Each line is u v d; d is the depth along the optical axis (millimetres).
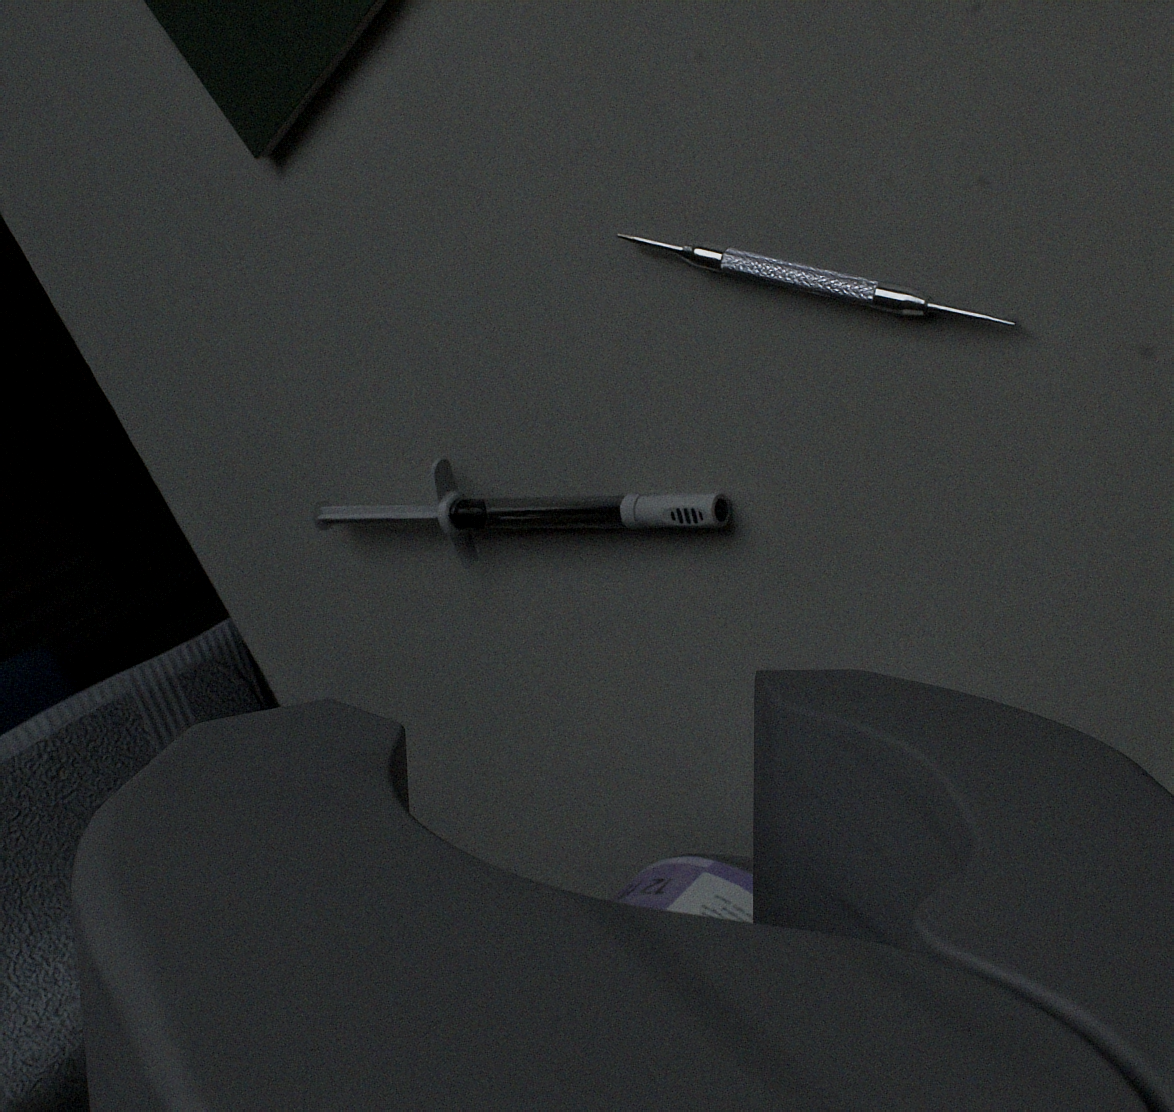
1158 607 308
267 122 384
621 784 415
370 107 371
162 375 456
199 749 160
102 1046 115
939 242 303
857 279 312
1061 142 283
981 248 299
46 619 2071
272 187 400
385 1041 100
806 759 161
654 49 322
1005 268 298
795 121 310
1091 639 319
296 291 410
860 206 309
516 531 400
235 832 129
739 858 394
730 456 351
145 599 803
